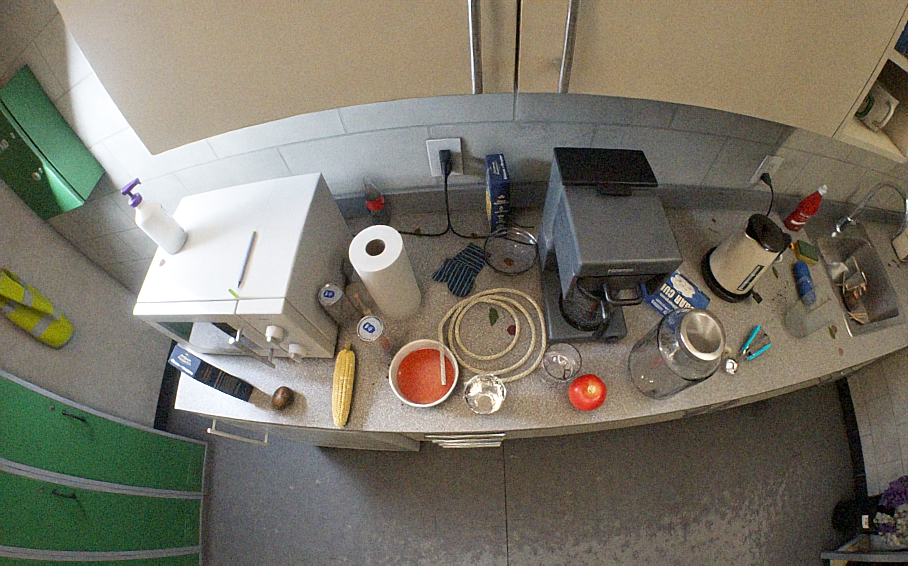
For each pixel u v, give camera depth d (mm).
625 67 349
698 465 1388
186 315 582
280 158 814
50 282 851
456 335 819
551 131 791
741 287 785
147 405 1419
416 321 849
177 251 653
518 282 892
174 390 1644
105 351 1173
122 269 1202
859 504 925
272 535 1286
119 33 220
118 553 675
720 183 914
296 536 1294
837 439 1303
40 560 316
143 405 1388
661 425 1509
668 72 347
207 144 731
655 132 775
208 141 723
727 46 299
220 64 307
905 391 914
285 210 691
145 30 233
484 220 994
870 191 756
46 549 364
